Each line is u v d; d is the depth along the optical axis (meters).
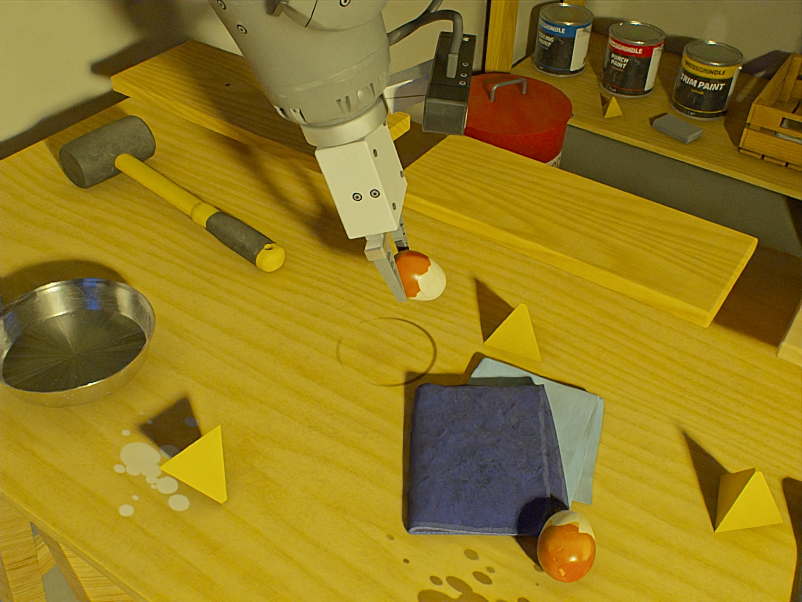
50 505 0.674
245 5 0.562
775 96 2.278
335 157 0.661
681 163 2.522
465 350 0.822
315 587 0.626
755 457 0.731
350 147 0.654
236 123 1.006
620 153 2.556
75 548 0.650
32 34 1.177
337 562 0.642
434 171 0.938
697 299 0.782
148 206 0.992
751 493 0.663
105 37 1.281
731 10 2.440
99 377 0.765
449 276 0.908
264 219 0.978
